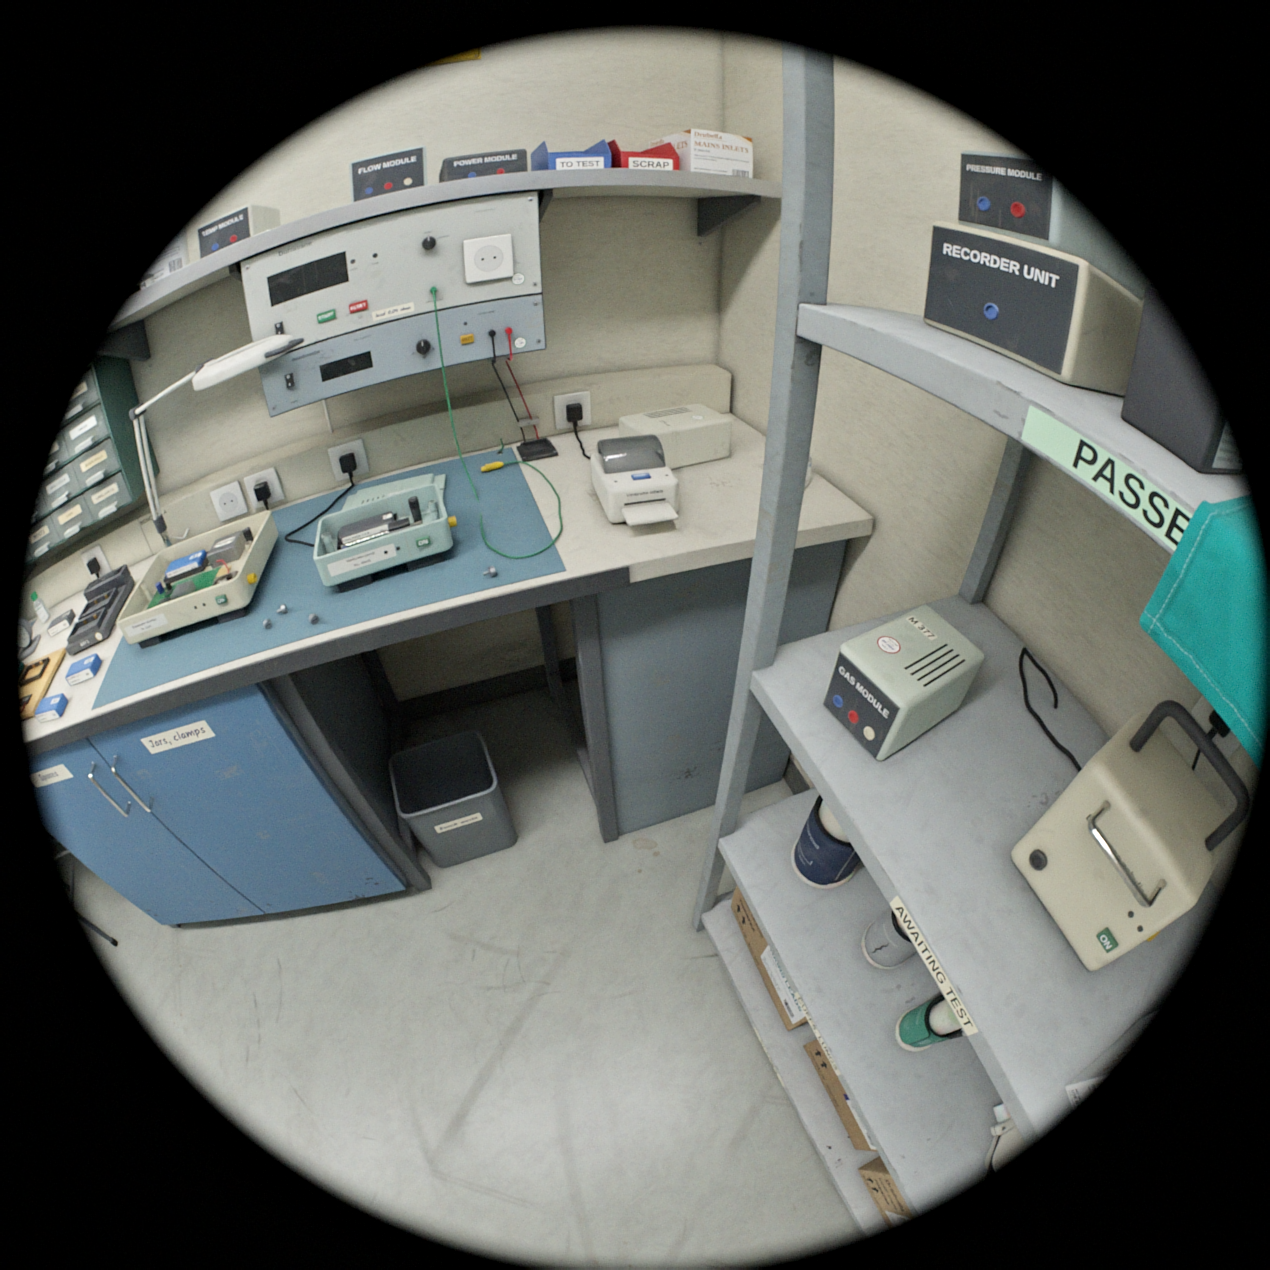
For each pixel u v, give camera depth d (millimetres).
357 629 725
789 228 326
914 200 558
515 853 1426
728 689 1206
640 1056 1025
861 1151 708
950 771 521
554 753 1678
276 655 688
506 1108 908
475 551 856
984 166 230
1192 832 258
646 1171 801
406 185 625
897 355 290
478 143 755
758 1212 700
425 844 1280
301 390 775
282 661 696
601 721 1110
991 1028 317
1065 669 614
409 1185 708
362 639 731
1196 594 141
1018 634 692
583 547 860
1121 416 225
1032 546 628
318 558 723
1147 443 197
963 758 532
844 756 543
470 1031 1049
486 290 795
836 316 328
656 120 820
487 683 1776
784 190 308
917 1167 448
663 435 1000
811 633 1185
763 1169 789
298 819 932
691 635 1055
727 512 940
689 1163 814
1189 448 182
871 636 542
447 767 1421
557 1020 1088
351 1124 804
